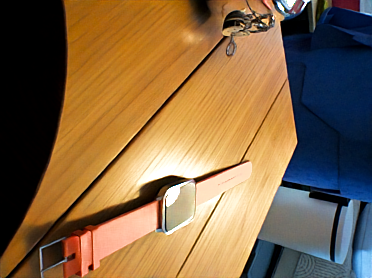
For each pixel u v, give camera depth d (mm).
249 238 349
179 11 203
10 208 81
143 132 188
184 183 213
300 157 1043
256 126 330
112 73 163
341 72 917
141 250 198
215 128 259
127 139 177
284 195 1708
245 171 311
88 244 151
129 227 175
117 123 170
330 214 1527
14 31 86
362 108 867
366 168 907
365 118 864
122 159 176
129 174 182
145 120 188
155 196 196
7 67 88
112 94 165
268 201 388
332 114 917
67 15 139
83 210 157
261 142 347
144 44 180
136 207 190
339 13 1022
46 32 85
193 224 246
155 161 200
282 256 2258
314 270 2082
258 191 356
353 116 882
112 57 162
